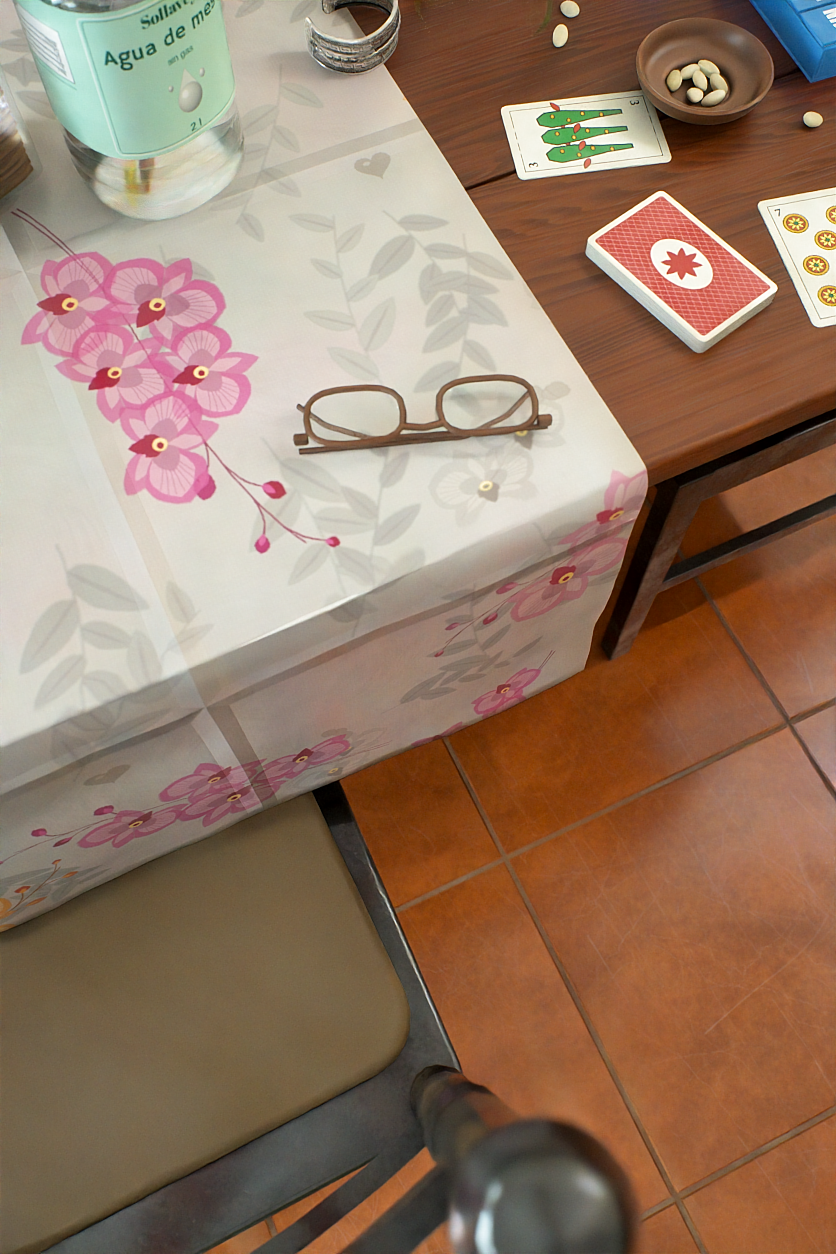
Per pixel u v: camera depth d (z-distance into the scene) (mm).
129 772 612
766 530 1230
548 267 639
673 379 608
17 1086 733
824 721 1324
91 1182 716
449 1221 260
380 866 1253
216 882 788
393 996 765
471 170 669
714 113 659
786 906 1236
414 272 635
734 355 614
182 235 647
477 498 574
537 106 690
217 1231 723
